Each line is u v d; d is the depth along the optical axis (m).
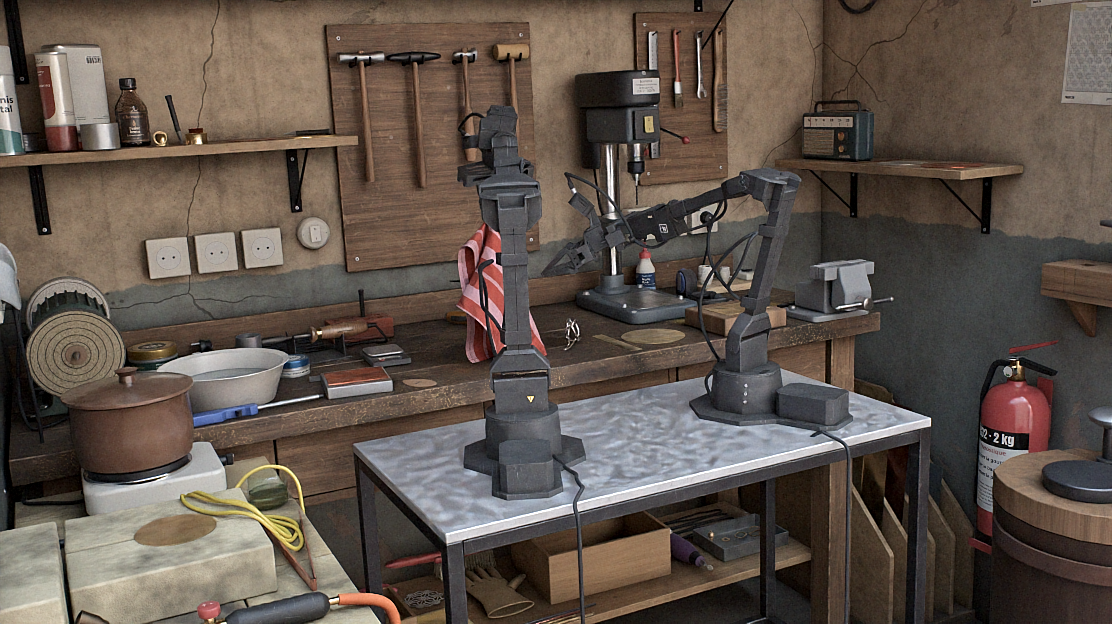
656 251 2.829
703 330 1.973
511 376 1.747
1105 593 1.912
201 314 2.326
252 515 1.359
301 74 2.333
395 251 2.482
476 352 2.140
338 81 2.354
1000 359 2.419
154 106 2.210
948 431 2.725
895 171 2.499
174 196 2.258
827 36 2.934
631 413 1.981
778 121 2.935
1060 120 2.307
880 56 2.764
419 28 2.416
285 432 1.843
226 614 1.245
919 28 2.632
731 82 2.843
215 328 2.320
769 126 2.924
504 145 1.827
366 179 2.421
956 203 2.600
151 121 2.212
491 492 1.619
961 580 2.725
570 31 2.605
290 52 2.314
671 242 2.845
